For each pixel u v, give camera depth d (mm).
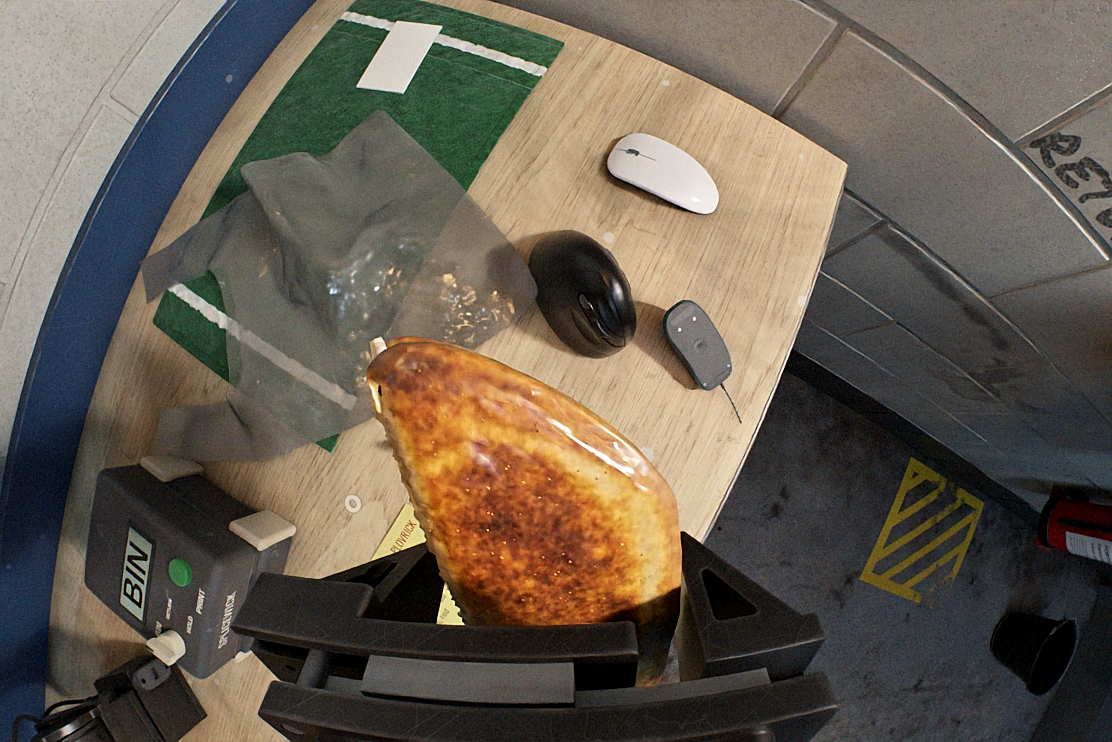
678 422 379
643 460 98
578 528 97
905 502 1252
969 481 1232
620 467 96
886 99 320
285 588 82
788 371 1269
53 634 331
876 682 1192
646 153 378
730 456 378
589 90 405
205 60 327
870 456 1263
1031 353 488
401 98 396
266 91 400
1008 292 429
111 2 211
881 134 362
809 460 1257
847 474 1256
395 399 82
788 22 306
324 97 395
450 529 90
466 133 393
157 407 367
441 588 130
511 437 88
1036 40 178
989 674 1194
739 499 1243
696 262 391
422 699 64
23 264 246
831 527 1241
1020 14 172
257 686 344
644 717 58
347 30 404
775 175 402
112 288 348
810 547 1234
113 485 255
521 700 64
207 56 327
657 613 110
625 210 394
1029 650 997
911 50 259
